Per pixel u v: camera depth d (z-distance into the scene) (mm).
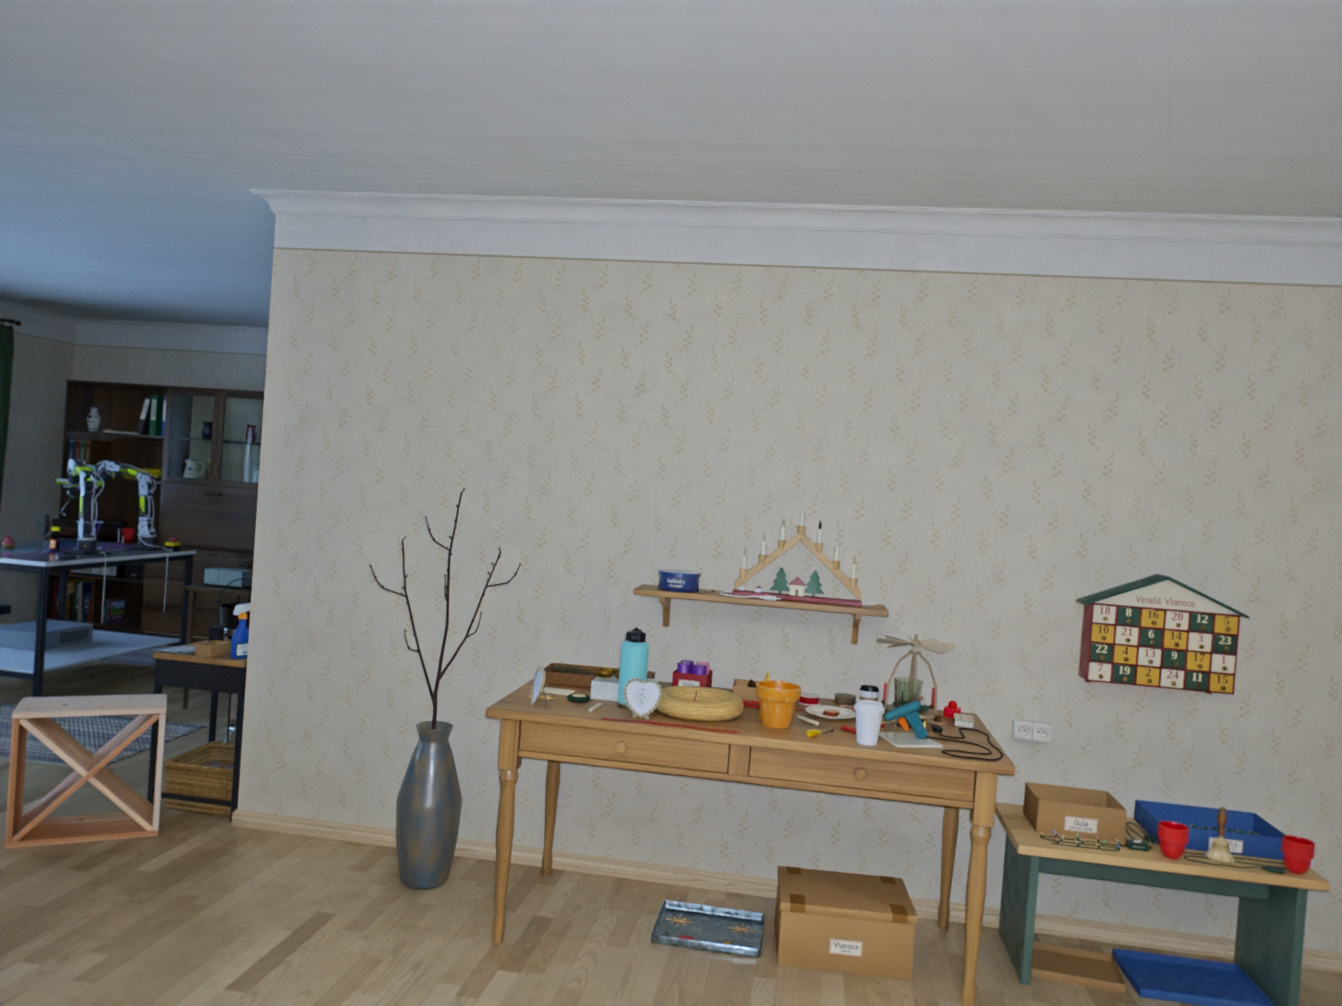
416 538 3841
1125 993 3082
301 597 3916
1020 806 3468
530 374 3766
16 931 2973
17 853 3538
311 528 3907
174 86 2836
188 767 4061
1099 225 3425
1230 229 3361
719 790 3665
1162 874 3195
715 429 3659
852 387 3582
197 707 5768
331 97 2835
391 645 3859
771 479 3629
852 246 3579
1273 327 3365
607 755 3054
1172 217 3350
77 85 2883
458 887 3517
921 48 2271
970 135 2777
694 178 3334
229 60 2623
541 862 3757
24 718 3587
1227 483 3390
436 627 3830
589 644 3738
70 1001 2619
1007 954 3295
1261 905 3189
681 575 3498
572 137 3022
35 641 5390
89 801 4109
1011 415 3498
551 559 3758
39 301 7302
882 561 3569
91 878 3376
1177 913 3423
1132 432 3436
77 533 7727
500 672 3792
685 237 3672
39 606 5386
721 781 3664
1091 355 3455
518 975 2924
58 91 2943
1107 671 3344
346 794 3892
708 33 2272
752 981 2989
